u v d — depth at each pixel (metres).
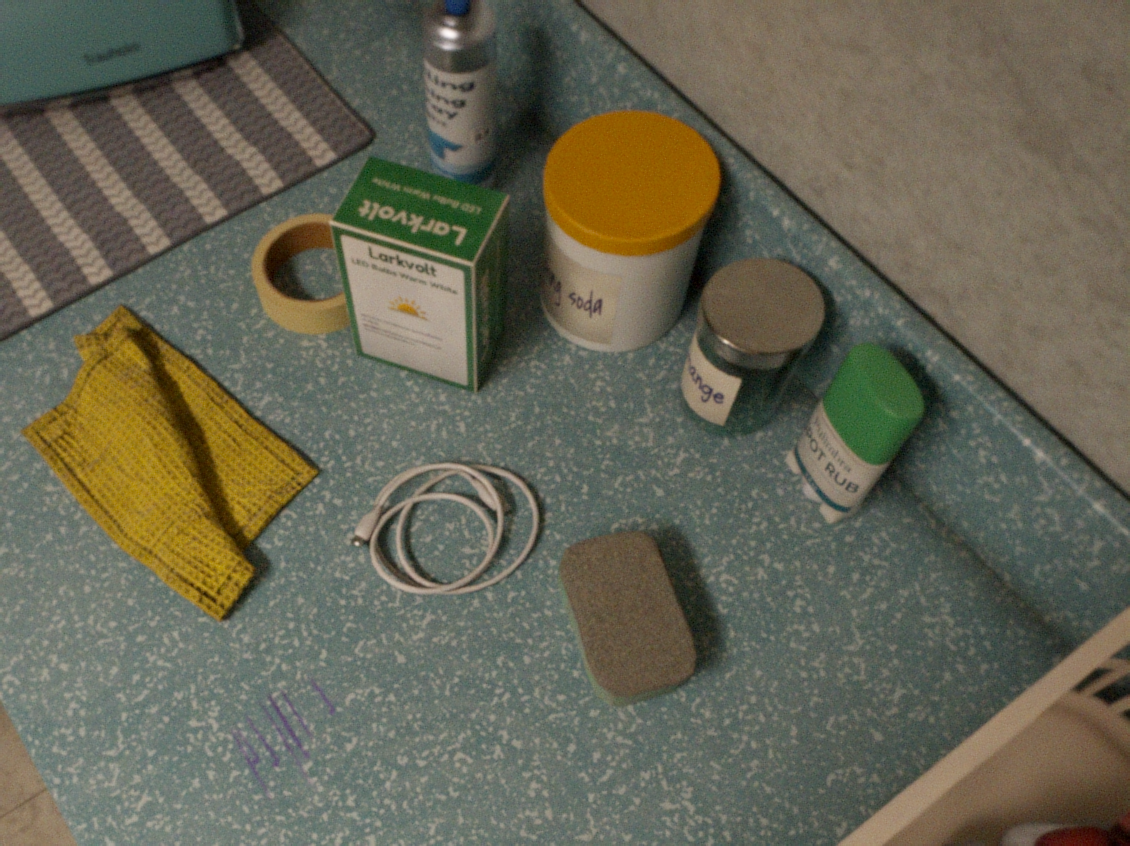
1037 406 0.550
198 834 0.574
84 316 0.717
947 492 0.606
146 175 0.761
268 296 0.686
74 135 0.780
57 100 0.782
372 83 0.791
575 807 0.570
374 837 0.569
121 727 0.600
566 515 0.640
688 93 0.649
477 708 0.595
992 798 0.558
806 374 0.658
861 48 0.518
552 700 0.595
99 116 0.786
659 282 0.624
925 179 0.530
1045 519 0.551
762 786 0.570
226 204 0.747
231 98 0.787
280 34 0.814
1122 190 0.444
